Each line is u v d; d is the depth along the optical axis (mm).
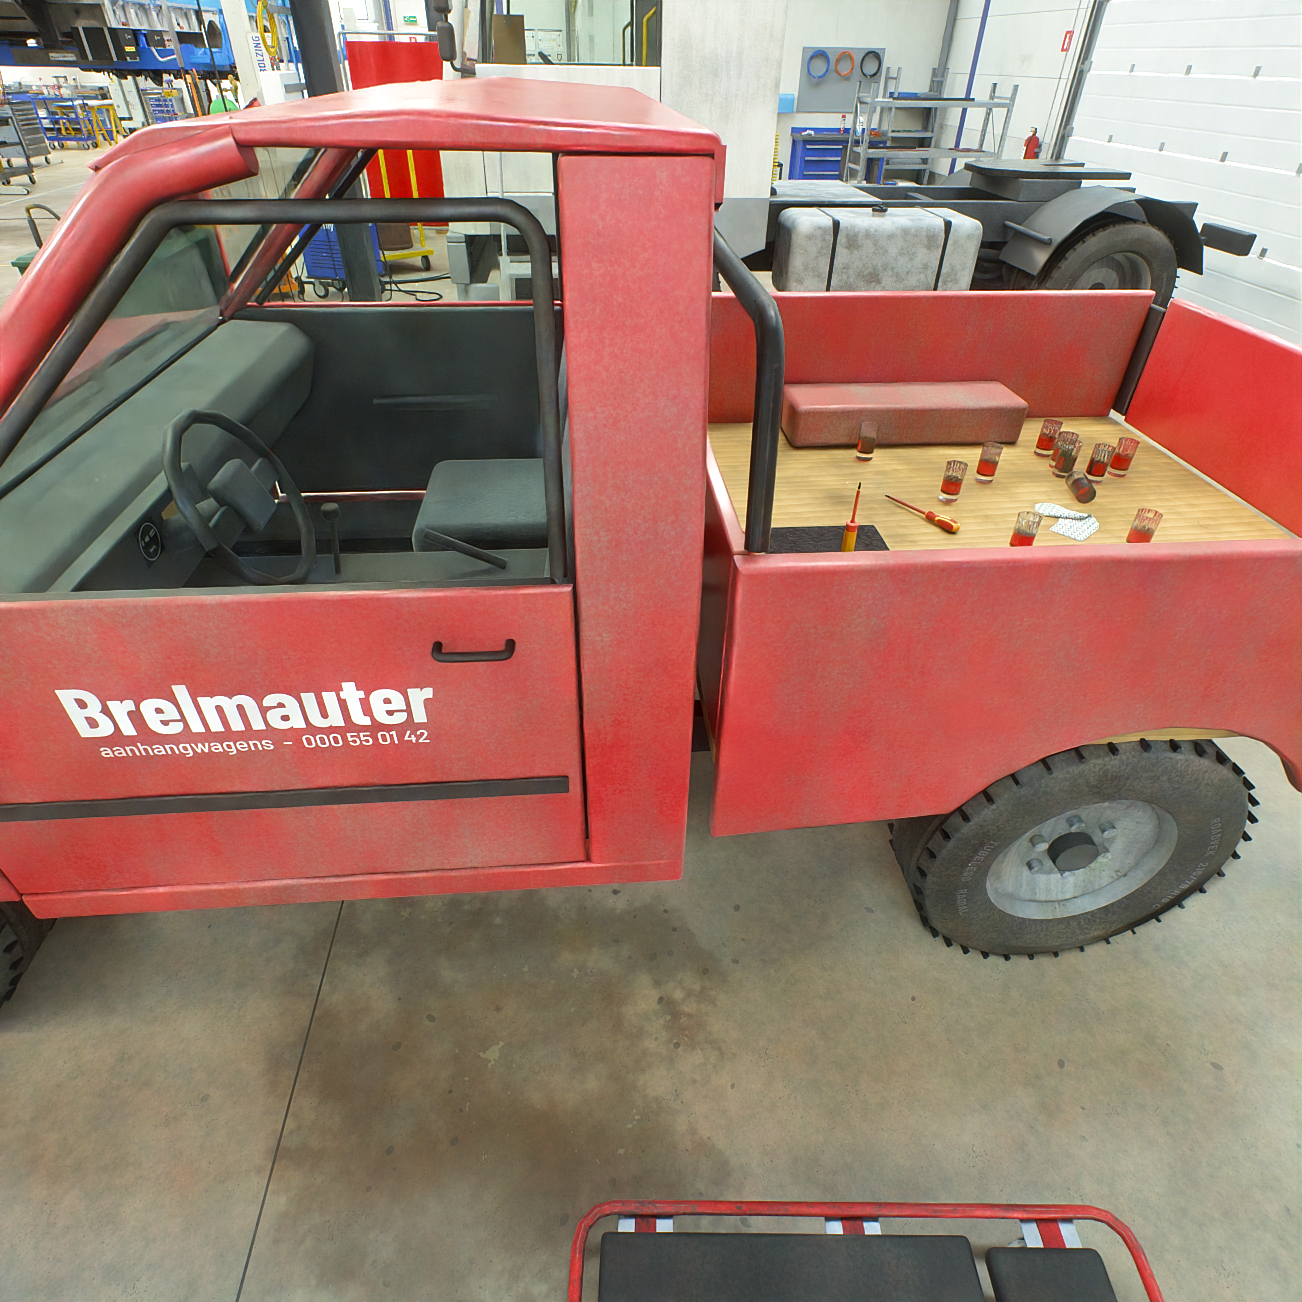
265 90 4716
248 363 2084
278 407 2180
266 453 1614
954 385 2670
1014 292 2569
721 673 1346
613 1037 1790
